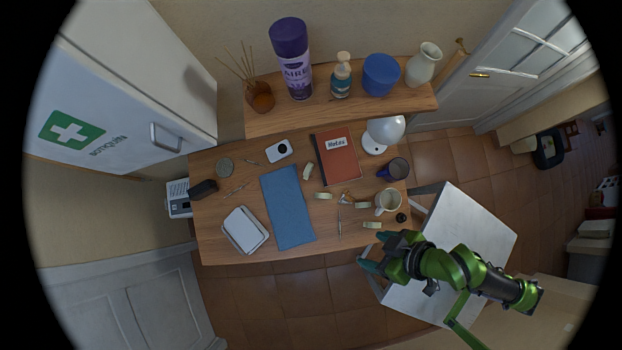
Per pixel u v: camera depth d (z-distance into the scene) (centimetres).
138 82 20.0
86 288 49.0
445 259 27.1
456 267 25.0
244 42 37.2
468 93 97.3
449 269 25.4
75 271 42.0
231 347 151.2
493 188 161.9
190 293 143.2
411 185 164.9
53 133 14.0
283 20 28.6
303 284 158.3
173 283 127.0
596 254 75.8
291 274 159.5
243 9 28.5
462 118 145.0
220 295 158.1
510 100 107.5
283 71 37.5
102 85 14.3
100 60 12.2
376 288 89.6
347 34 40.6
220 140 87.8
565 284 85.2
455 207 80.5
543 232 152.7
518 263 151.1
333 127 89.2
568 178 157.6
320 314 154.8
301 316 154.9
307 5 30.9
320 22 36.0
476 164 165.0
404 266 33.8
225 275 160.3
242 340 152.3
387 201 84.4
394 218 84.3
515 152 161.3
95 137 22.9
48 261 26.7
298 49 30.6
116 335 54.4
